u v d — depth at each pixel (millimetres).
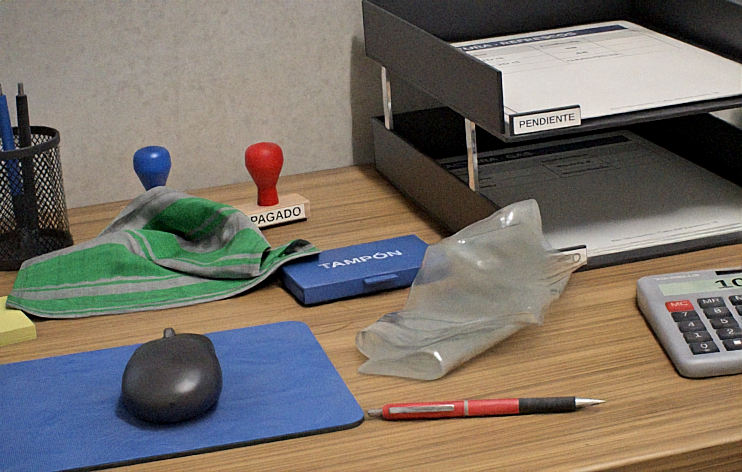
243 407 1126
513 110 1344
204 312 1308
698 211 1420
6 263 1430
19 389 1180
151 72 1586
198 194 1600
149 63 1583
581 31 1595
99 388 1173
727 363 1120
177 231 1456
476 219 1375
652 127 1650
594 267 1331
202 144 1616
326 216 1509
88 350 1252
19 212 1419
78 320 1311
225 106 1612
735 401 1085
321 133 1644
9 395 1172
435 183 1459
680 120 1591
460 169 1584
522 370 1159
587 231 1393
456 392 1134
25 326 1277
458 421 1091
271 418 1106
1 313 1308
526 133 1287
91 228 1527
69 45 1560
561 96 1374
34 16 1544
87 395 1163
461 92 1361
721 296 1209
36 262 1406
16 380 1196
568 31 1599
